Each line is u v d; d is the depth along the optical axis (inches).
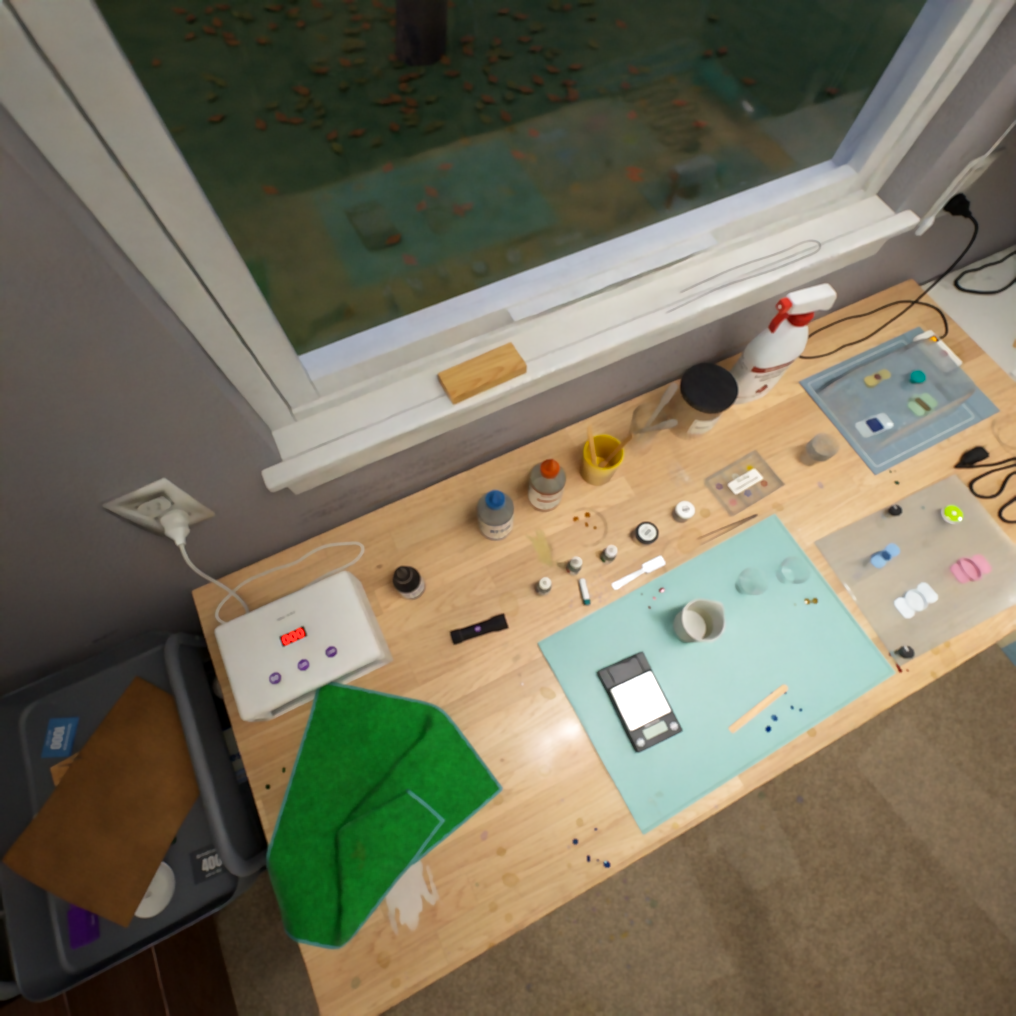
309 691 28.31
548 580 32.01
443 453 33.75
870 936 51.55
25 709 34.42
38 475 20.07
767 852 54.08
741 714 30.98
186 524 25.99
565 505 35.74
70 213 13.50
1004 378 39.83
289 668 28.38
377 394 27.86
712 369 34.49
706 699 31.27
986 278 46.47
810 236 32.27
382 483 33.52
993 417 38.58
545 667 31.94
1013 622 33.15
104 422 19.33
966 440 37.86
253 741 30.26
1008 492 36.40
